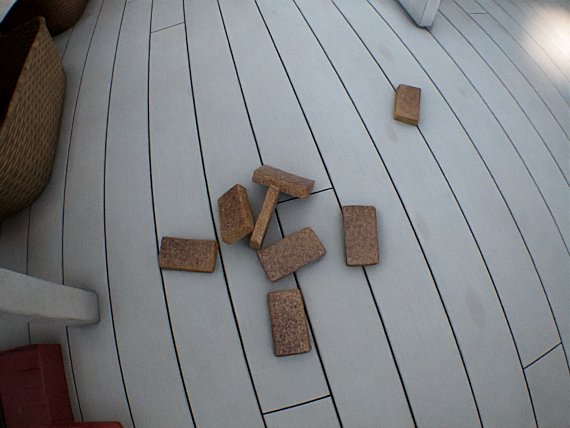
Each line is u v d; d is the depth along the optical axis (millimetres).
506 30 591
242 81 506
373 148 447
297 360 339
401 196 416
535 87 511
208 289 373
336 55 529
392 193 418
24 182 365
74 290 318
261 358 341
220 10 610
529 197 412
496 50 552
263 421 314
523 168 433
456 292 363
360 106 479
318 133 458
